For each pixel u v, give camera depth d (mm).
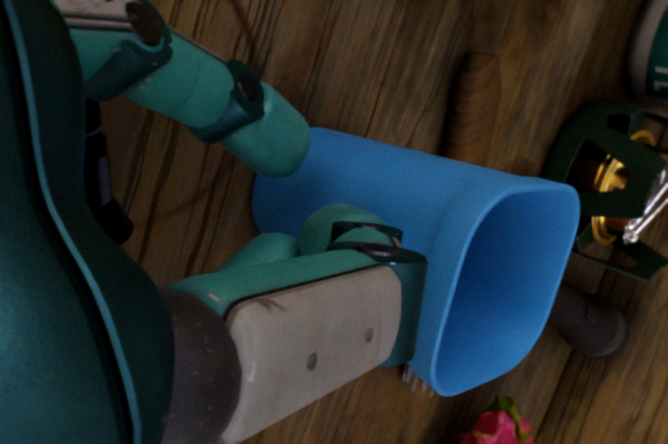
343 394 321
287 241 172
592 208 360
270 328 72
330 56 236
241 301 72
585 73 377
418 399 378
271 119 166
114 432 51
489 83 279
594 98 397
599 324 447
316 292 82
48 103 57
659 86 393
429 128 292
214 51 202
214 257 231
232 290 74
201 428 62
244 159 174
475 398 434
